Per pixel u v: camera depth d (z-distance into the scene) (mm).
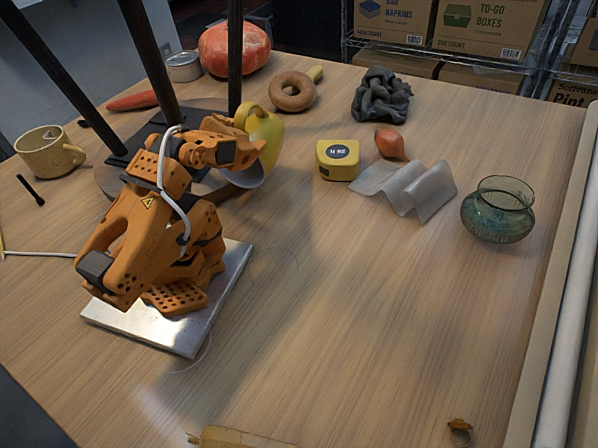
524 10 1406
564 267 438
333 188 614
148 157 362
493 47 1544
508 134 667
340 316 456
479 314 440
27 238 602
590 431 325
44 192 681
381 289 476
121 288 324
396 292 471
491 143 654
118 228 358
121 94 921
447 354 412
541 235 509
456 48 1627
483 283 468
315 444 365
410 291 470
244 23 906
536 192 565
